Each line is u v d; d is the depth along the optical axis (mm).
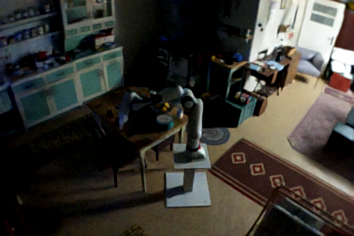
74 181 2500
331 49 4926
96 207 2251
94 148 2979
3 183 1471
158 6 4561
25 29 2823
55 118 3464
